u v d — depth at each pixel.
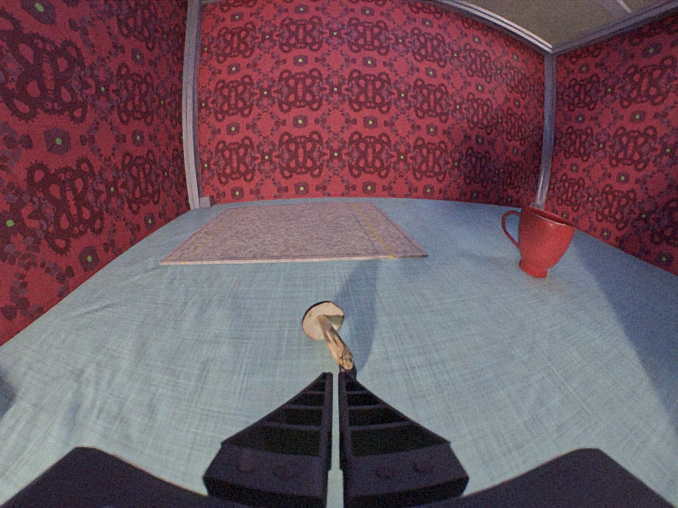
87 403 0.078
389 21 0.439
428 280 0.258
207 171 0.632
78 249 0.216
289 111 0.577
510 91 0.530
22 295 0.113
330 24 0.445
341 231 0.401
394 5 0.406
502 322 0.177
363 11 0.422
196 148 0.580
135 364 0.126
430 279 0.260
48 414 0.058
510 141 0.625
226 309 0.209
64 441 0.050
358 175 0.679
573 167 0.507
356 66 0.521
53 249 0.165
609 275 0.224
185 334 0.171
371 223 0.444
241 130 0.588
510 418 0.090
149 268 0.281
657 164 0.202
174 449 0.077
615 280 0.206
